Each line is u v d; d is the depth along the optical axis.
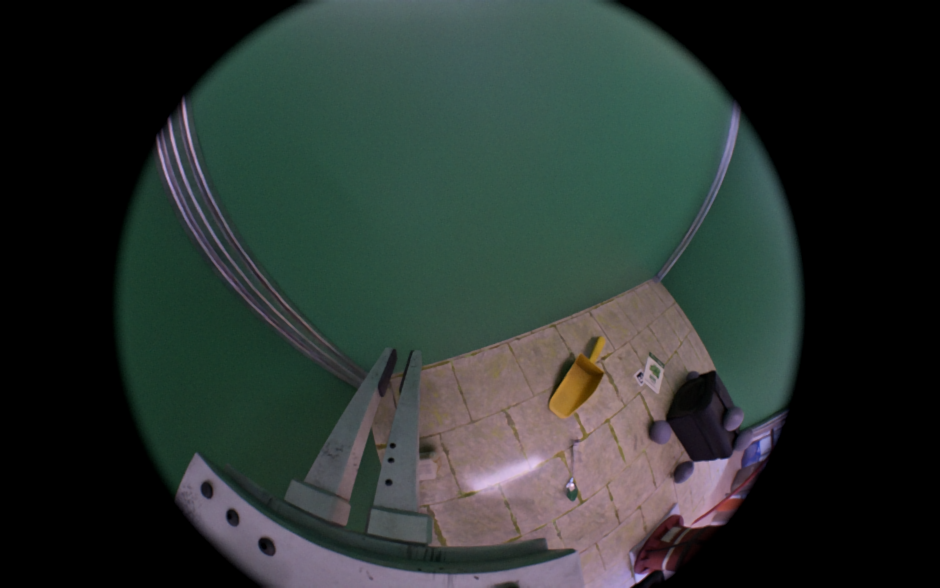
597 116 0.110
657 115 0.093
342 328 0.247
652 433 0.275
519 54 0.063
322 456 0.051
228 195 0.071
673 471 0.200
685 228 0.383
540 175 0.163
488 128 0.117
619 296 0.563
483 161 0.140
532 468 0.299
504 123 0.115
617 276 0.434
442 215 0.172
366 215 0.147
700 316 0.430
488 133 0.120
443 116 0.102
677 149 0.135
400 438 0.066
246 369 0.108
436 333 0.339
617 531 0.153
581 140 0.134
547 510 0.236
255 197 0.088
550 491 0.263
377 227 0.159
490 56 0.065
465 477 0.295
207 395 0.055
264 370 0.132
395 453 0.059
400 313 0.265
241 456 0.061
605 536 0.155
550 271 0.304
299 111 0.061
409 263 0.204
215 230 0.068
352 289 0.203
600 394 0.381
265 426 0.104
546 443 0.329
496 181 0.159
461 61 0.067
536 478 0.285
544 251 0.260
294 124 0.066
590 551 0.137
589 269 0.346
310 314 0.205
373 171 0.120
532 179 0.165
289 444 0.122
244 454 0.065
